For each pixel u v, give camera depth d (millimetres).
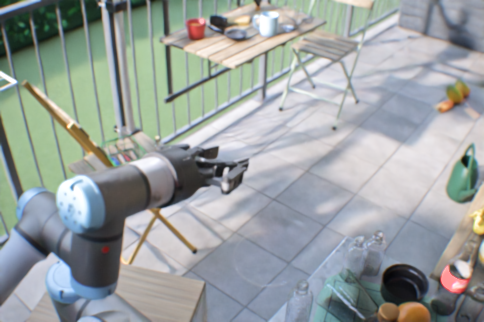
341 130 2937
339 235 2215
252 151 2739
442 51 4037
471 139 2899
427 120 3066
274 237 2200
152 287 990
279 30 2265
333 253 971
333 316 842
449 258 1248
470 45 4064
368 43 4079
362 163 2669
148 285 994
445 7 4049
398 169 2630
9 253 592
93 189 515
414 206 2382
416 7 4230
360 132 2924
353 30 3954
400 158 2715
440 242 2176
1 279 580
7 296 592
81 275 561
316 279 916
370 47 4008
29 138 1899
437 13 4125
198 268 2041
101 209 516
